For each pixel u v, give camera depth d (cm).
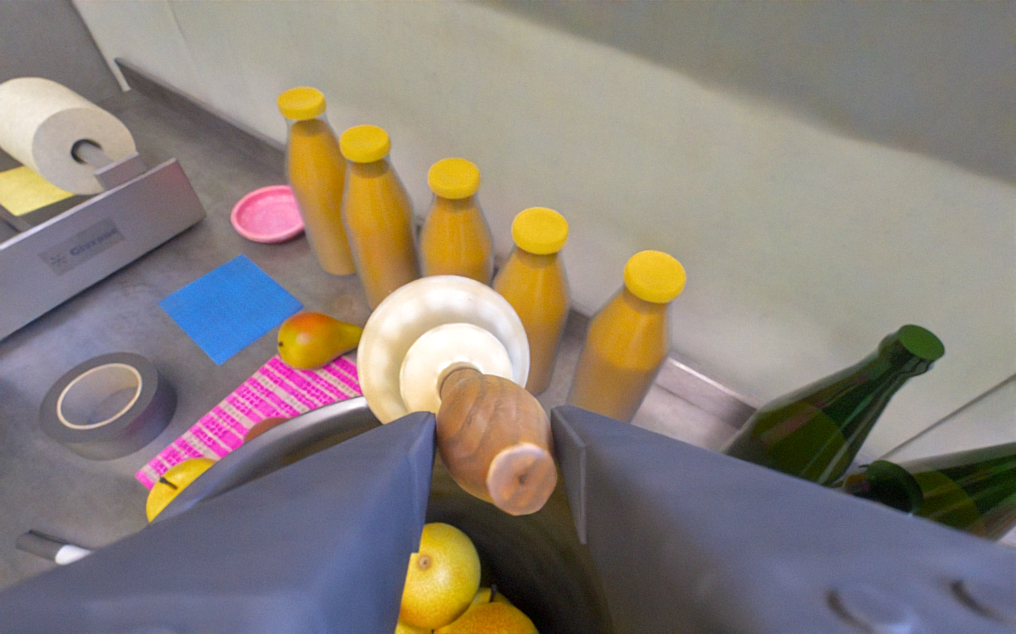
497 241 69.0
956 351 42.8
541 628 43.8
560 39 45.1
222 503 5.6
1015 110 31.1
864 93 34.9
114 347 64.9
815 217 42.3
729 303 53.2
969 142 33.4
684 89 41.7
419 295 22.7
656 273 42.7
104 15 92.4
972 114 32.4
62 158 67.3
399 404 21.2
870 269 42.5
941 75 32.0
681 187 47.7
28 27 92.5
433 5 50.4
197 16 75.4
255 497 5.8
